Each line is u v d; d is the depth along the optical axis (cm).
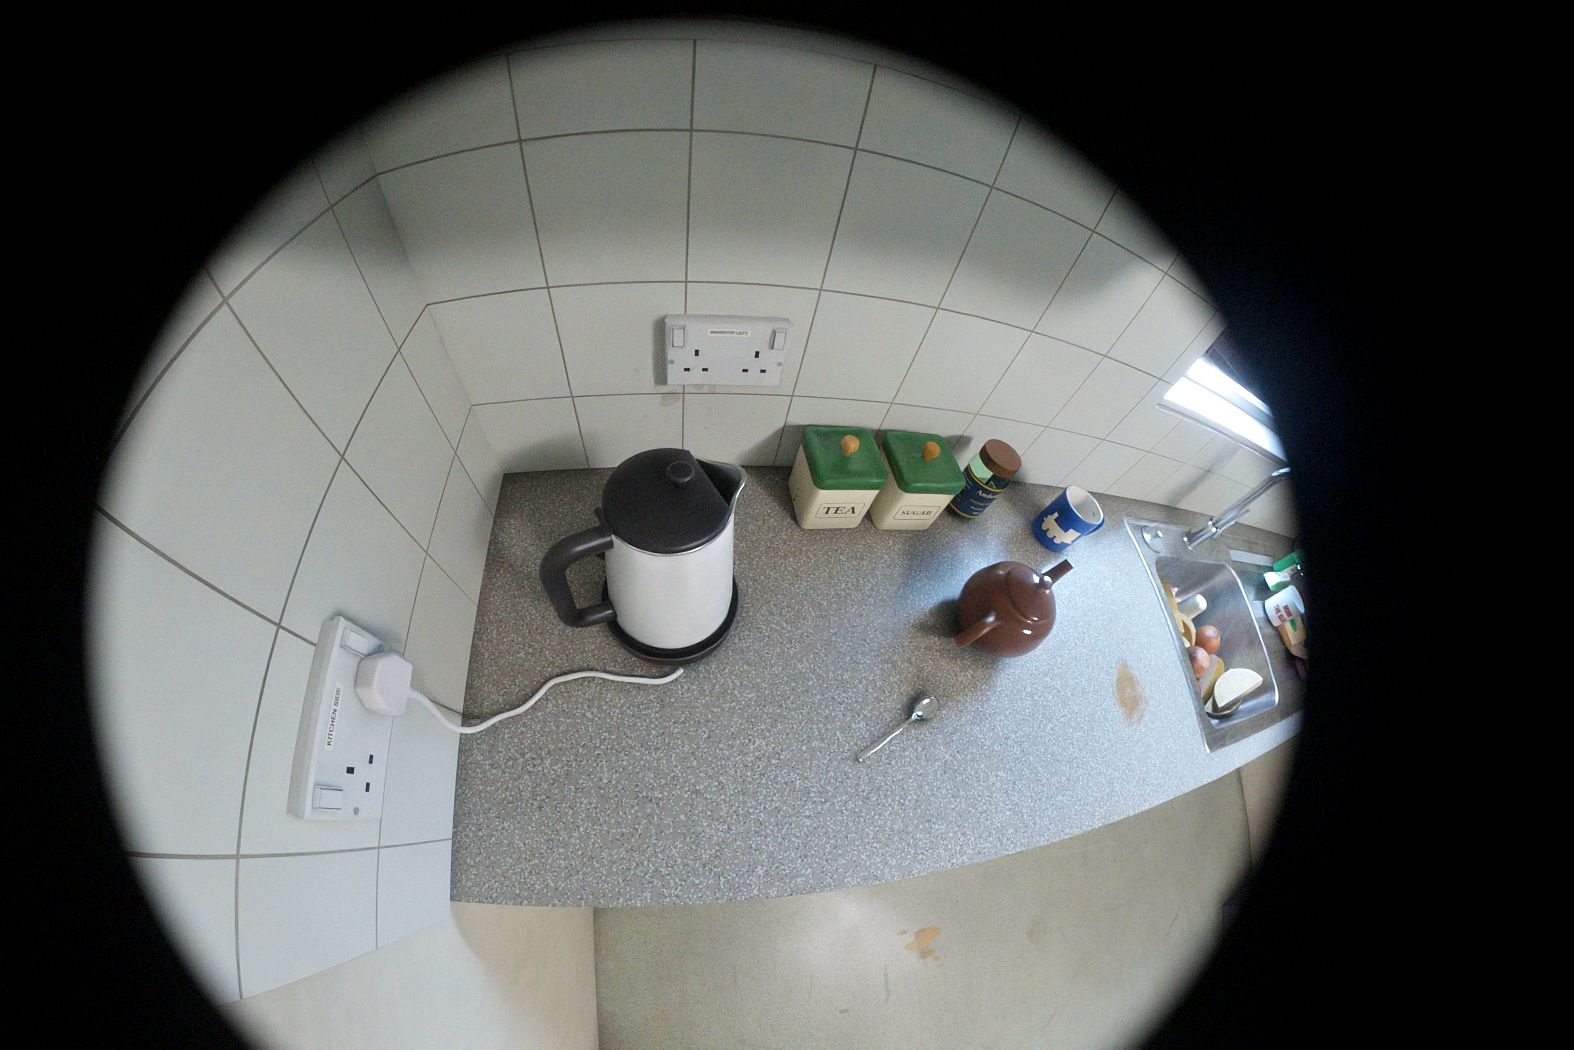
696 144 26.3
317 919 22.0
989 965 110.3
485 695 50.4
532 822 45.1
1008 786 48.2
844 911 118.7
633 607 43.7
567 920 88.7
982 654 55.4
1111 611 59.6
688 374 47.9
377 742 30.0
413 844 36.0
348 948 24.2
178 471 14.2
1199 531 63.6
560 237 33.4
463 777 46.5
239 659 19.2
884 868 44.4
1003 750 50.1
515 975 55.9
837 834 45.9
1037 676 54.4
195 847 14.1
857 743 50.1
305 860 22.4
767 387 52.4
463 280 35.8
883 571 59.8
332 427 26.7
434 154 23.5
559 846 44.2
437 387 42.1
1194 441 53.0
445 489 45.8
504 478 63.7
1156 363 41.0
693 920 116.8
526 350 44.9
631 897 42.6
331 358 25.2
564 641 53.7
